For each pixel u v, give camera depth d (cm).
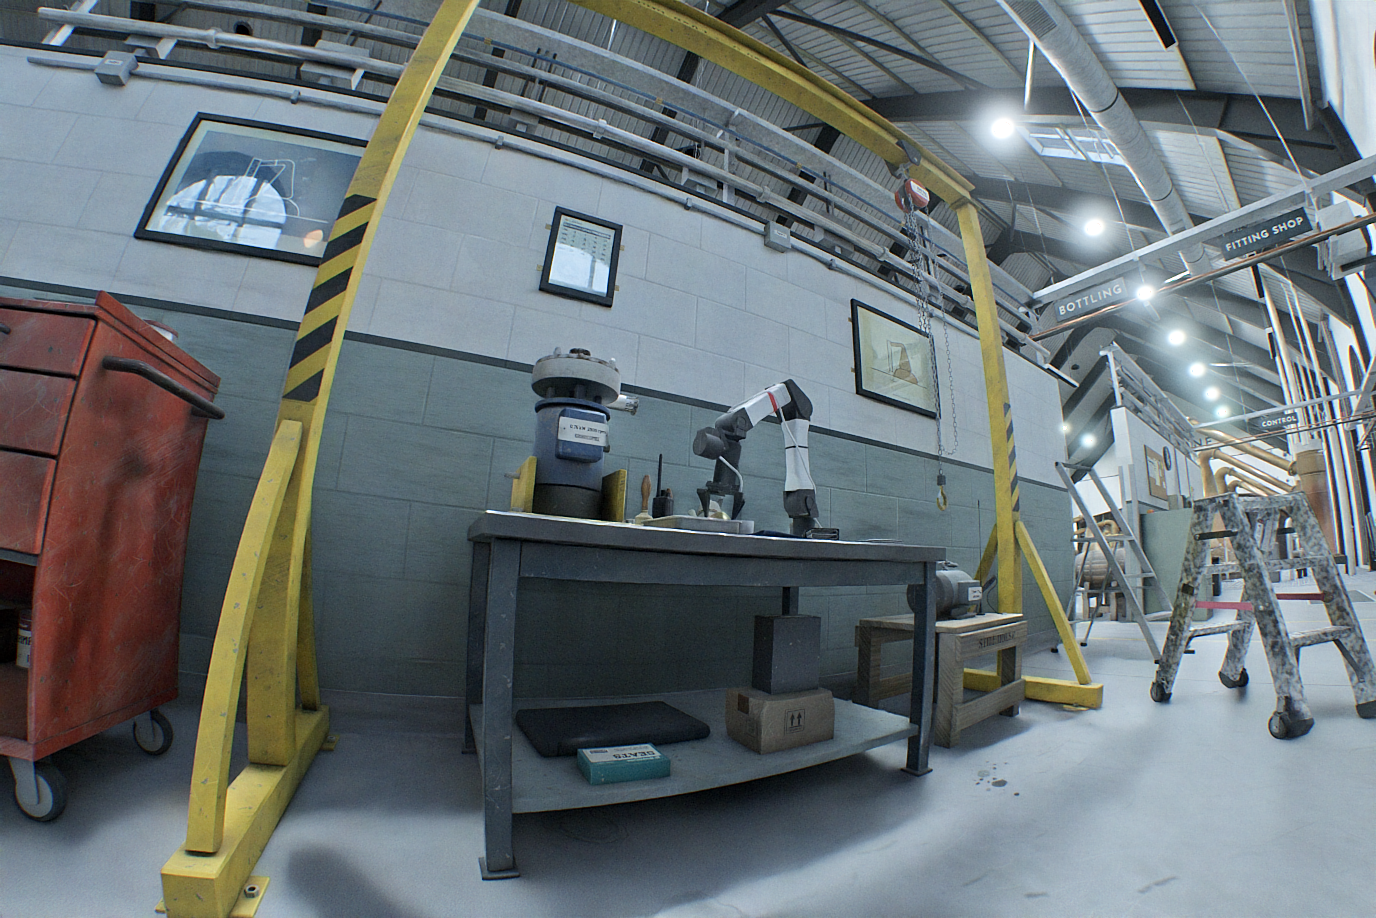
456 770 103.1
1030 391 326.3
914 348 255.8
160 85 98.3
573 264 168.0
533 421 154.1
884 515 223.6
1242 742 89.3
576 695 145.3
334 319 87.5
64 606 44.7
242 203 113.4
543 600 146.2
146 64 94.9
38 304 43.0
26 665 51.6
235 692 53.4
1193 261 549.9
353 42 141.2
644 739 101.6
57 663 41.9
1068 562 321.3
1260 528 131.5
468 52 161.3
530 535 77.1
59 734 40.0
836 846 81.1
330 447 122.6
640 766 84.6
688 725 110.3
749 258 210.0
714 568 95.3
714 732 115.0
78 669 46.2
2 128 68.0
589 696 147.2
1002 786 99.6
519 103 167.8
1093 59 324.1
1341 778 56.0
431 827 75.4
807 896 65.1
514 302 156.8
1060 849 67.6
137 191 95.4
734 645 175.1
